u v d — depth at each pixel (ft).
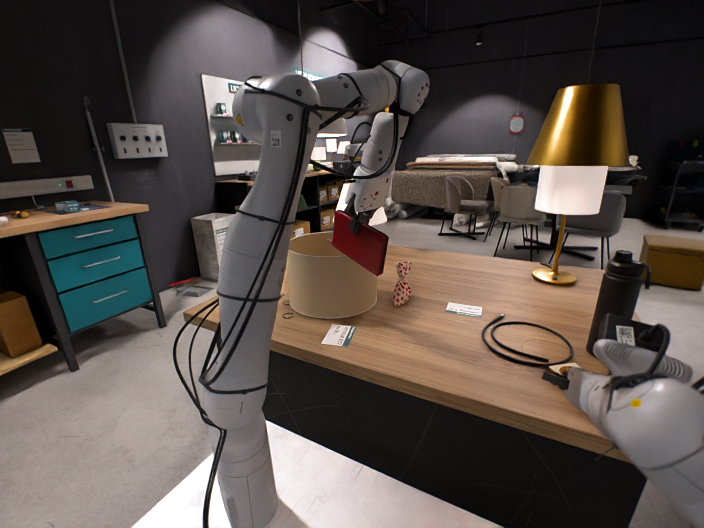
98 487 4.160
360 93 1.727
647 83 16.246
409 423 2.816
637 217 18.046
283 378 3.424
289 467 2.321
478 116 20.236
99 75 7.925
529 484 2.449
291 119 1.358
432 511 2.009
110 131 8.208
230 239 1.469
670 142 16.221
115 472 4.363
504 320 3.229
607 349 1.269
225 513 2.025
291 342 2.962
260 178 1.390
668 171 16.866
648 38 15.738
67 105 7.457
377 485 2.179
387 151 2.300
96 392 5.871
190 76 10.005
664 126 16.426
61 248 6.007
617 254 2.409
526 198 11.049
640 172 14.747
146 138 8.852
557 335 2.937
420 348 2.822
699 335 7.057
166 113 9.519
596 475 2.190
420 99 2.086
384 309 3.519
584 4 16.454
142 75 8.794
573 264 11.474
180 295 9.842
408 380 2.446
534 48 17.956
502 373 2.481
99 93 7.981
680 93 15.789
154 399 5.683
